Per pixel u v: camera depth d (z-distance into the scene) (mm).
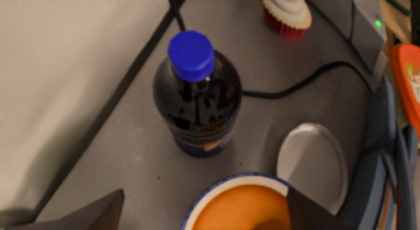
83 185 317
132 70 307
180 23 182
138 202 274
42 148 303
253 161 198
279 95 172
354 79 88
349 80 98
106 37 239
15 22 173
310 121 153
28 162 304
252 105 196
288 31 143
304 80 149
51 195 397
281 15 131
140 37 270
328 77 126
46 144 302
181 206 245
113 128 293
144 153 270
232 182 168
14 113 239
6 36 178
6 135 252
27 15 174
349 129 114
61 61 228
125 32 249
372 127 64
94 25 218
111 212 120
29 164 308
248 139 201
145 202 269
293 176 170
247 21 185
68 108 282
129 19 238
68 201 329
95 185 307
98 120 337
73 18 200
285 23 133
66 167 368
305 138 159
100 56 254
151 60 262
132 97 278
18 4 164
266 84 183
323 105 139
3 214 348
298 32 130
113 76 291
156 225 261
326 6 73
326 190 143
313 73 139
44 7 177
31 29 186
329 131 130
